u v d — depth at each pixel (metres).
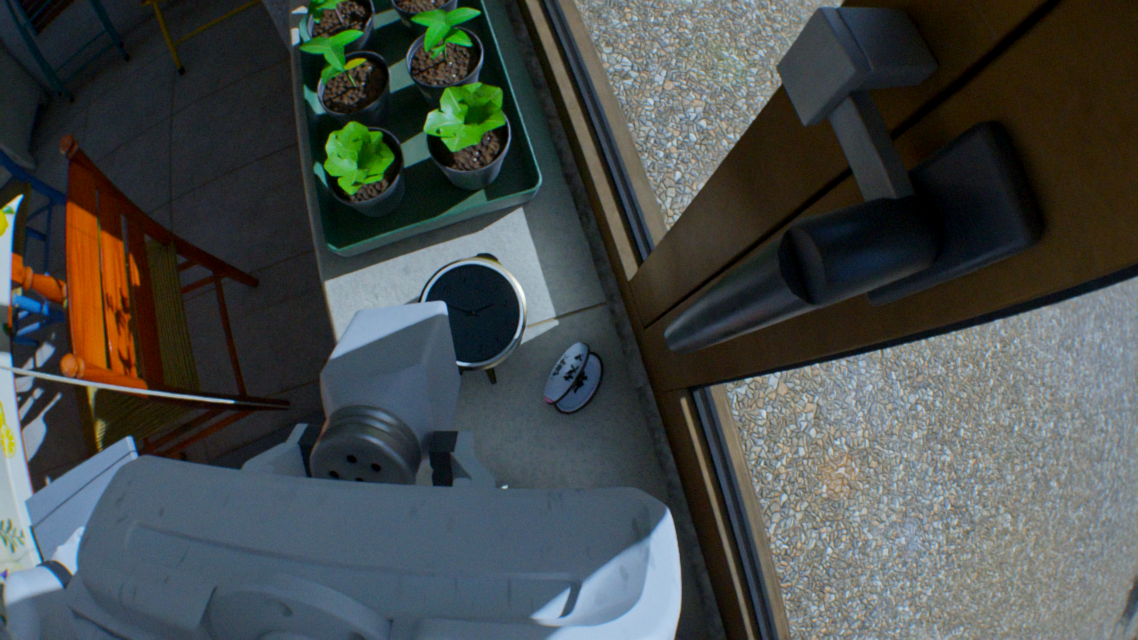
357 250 0.503
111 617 0.107
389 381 0.211
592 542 0.153
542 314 0.529
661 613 0.122
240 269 1.408
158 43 1.491
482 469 0.196
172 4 1.521
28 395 1.252
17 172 0.866
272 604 0.113
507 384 0.517
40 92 1.312
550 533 0.157
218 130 1.461
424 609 0.130
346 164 0.450
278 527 0.148
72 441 1.261
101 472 0.509
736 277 0.142
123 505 0.139
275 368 1.379
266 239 1.427
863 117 0.119
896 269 0.114
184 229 1.407
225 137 1.459
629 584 0.134
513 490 0.175
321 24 0.492
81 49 1.229
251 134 1.467
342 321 0.512
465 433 0.218
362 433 0.187
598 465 0.513
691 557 0.527
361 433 0.187
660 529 0.155
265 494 0.160
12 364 0.689
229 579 0.114
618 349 0.530
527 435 0.511
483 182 0.517
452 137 0.449
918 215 0.113
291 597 0.110
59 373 1.287
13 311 1.283
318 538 0.146
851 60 0.105
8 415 0.595
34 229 1.339
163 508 0.144
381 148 0.446
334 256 0.520
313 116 0.520
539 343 0.525
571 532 0.157
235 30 1.518
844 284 0.111
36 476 1.210
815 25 0.111
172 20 1.509
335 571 0.138
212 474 0.164
